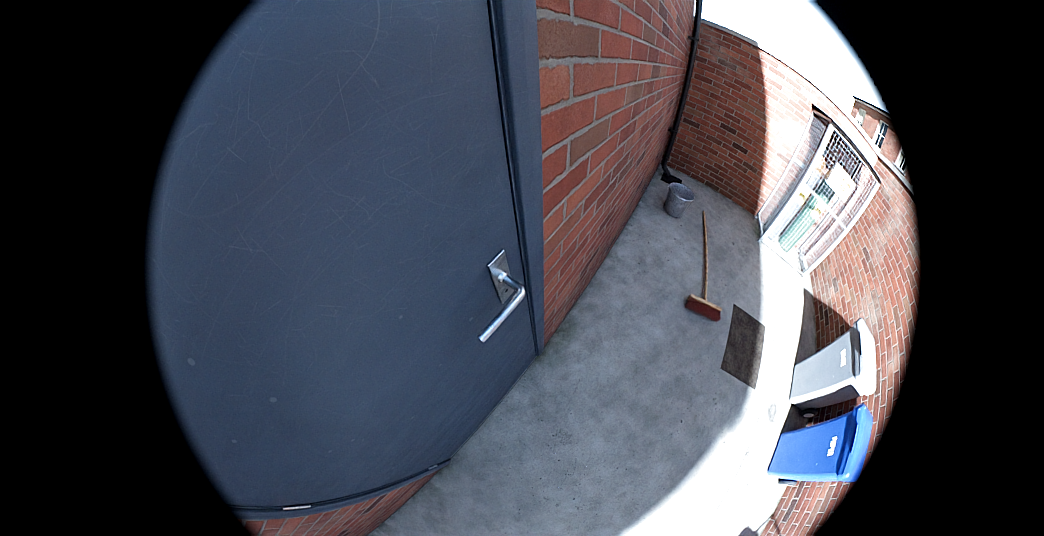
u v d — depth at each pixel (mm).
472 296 377
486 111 205
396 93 120
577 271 1012
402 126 144
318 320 148
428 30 98
